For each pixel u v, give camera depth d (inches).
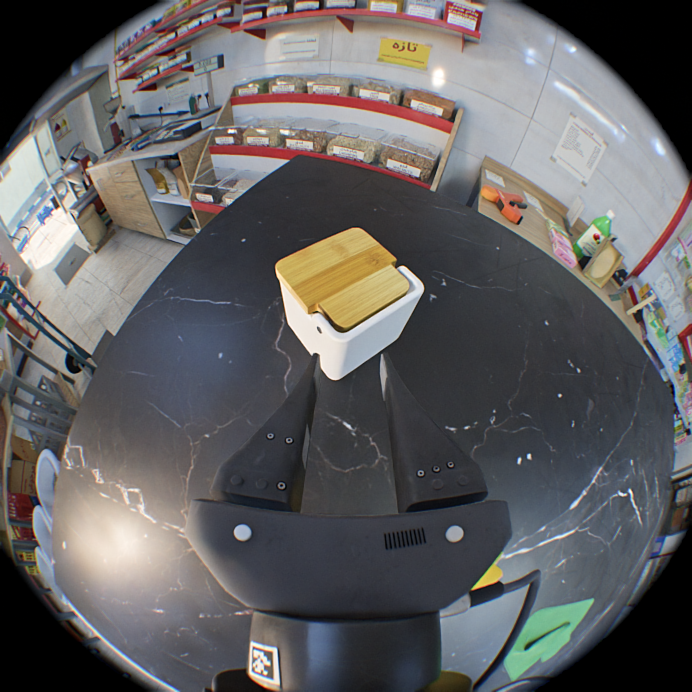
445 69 18.98
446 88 22.52
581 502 9.29
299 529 2.55
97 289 55.71
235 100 29.16
